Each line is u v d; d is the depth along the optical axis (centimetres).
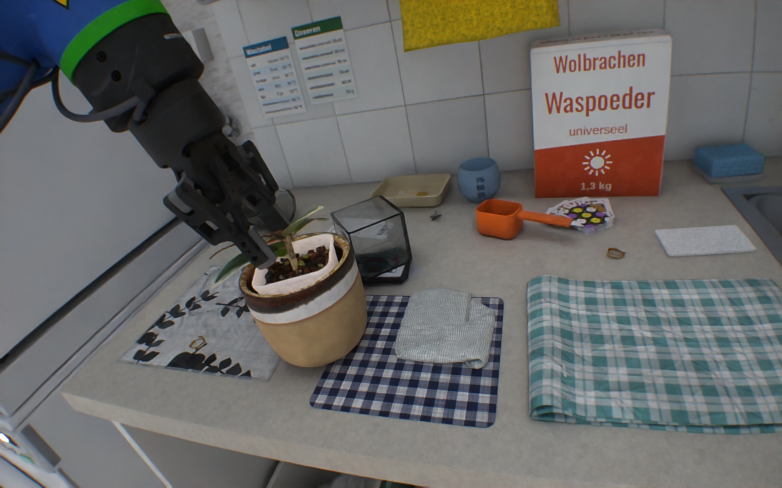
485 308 48.1
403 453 35.3
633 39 52.3
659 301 43.0
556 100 60.2
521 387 38.6
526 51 69.2
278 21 78.1
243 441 41.4
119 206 74.9
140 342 57.0
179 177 34.8
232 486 80.4
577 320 43.2
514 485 32.4
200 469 72.6
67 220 65.2
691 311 40.7
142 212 79.9
